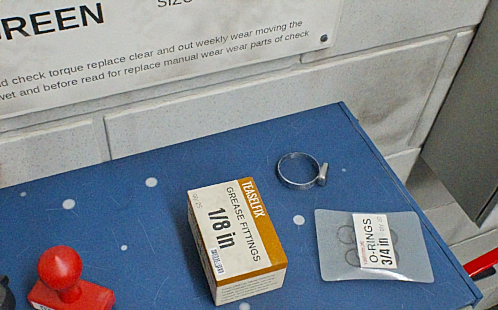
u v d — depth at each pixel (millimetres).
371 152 579
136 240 490
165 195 524
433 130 754
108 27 425
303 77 572
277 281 458
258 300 461
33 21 396
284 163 560
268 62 535
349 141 587
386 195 543
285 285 472
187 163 551
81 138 511
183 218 509
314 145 579
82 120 500
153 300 454
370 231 497
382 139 727
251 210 465
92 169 538
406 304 469
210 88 536
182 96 529
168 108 527
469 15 607
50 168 524
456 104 696
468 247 1212
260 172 550
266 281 451
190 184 534
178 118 543
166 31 449
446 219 1034
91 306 426
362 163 568
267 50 511
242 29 480
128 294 456
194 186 533
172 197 523
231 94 548
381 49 596
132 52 451
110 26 425
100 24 420
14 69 419
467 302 474
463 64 666
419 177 855
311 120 603
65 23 408
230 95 548
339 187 545
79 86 455
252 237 448
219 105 553
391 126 712
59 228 492
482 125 663
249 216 461
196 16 450
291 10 486
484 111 653
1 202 506
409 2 553
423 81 665
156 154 556
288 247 497
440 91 698
